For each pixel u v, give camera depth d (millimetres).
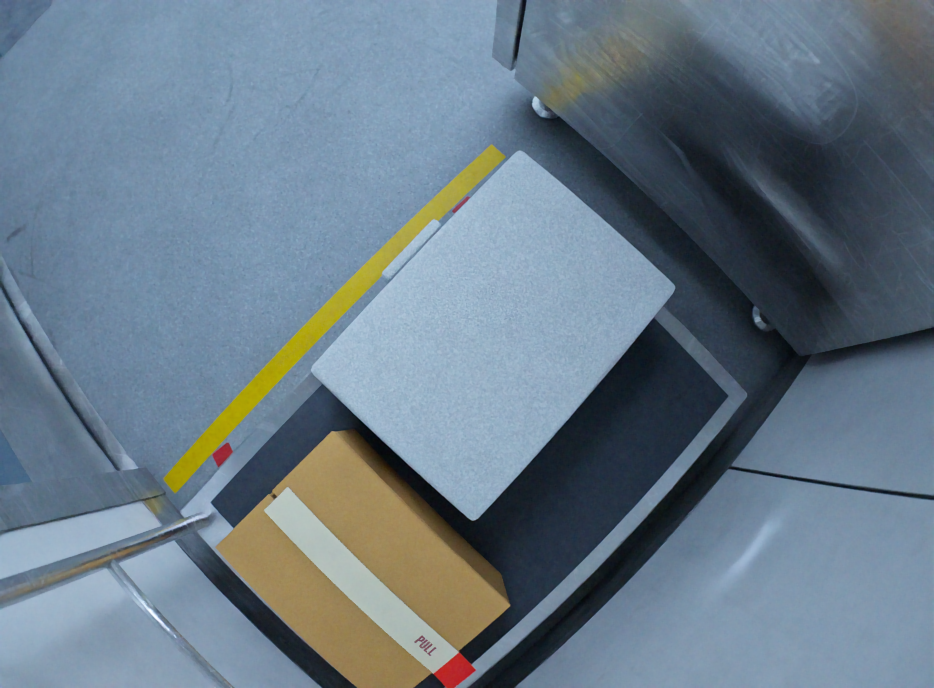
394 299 754
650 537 1035
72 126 1184
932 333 641
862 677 350
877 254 618
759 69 567
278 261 1136
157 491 1044
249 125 1176
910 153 459
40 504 675
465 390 739
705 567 775
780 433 899
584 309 753
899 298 631
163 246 1141
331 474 743
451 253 762
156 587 790
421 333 748
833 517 590
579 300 754
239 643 851
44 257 1139
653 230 1147
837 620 444
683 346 925
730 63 599
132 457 1083
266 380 1106
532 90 1032
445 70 1193
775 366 1112
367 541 732
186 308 1124
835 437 723
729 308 1127
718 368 921
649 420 907
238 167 1163
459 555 739
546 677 875
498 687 978
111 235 1145
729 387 917
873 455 602
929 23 325
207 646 770
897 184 507
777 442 885
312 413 907
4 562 520
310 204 1152
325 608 719
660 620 754
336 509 737
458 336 748
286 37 1207
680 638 671
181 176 1162
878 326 713
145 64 1204
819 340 885
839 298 757
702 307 1127
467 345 747
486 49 1201
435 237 765
